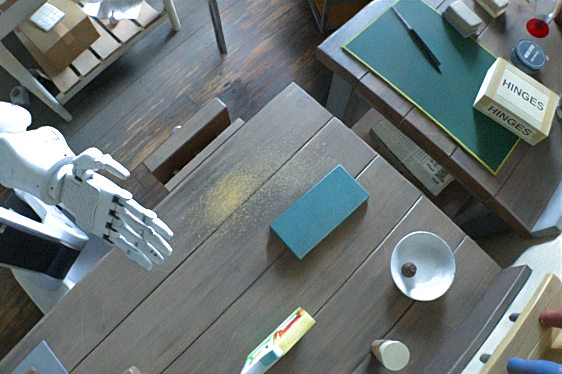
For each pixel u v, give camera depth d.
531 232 0.719
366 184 0.778
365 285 0.717
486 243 0.986
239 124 0.819
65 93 1.643
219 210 0.761
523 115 0.737
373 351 0.649
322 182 0.759
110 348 0.678
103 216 0.447
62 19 1.563
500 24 0.892
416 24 0.877
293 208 0.743
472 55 0.852
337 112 1.112
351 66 0.841
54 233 0.992
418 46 0.856
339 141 0.807
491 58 0.851
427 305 0.704
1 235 0.783
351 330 0.692
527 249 0.725
